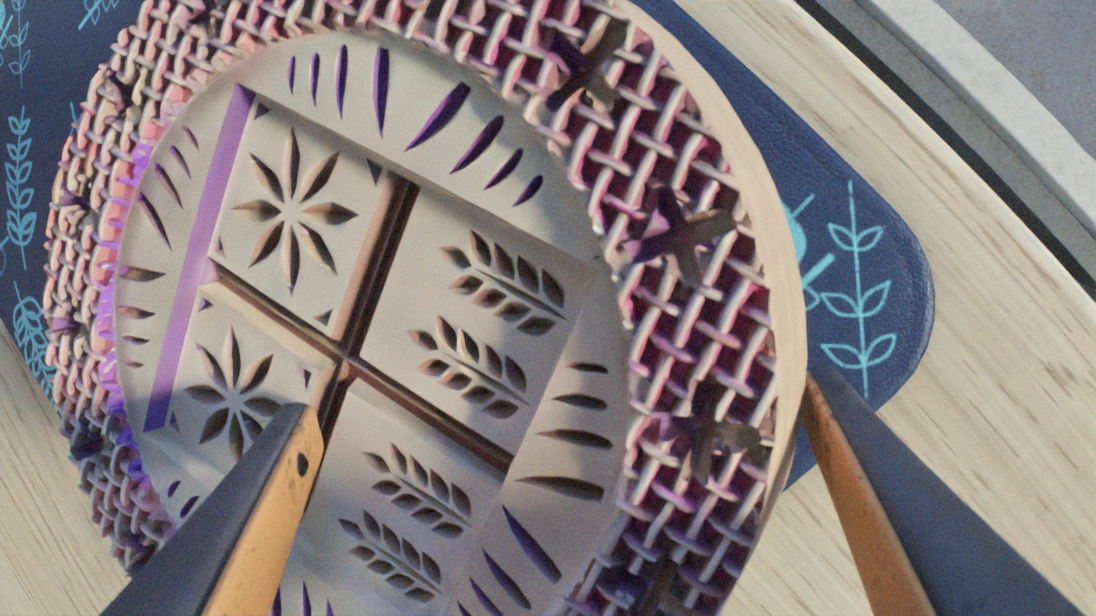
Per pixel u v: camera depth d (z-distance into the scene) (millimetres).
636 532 95
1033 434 150
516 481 102
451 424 111
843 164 155
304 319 116
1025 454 151
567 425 98
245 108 115
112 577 274
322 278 114
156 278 125
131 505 132
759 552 177
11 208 264
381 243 113
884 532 79
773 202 100
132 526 130
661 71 85
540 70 90
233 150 117
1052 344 147
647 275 91
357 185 110
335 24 101
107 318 129
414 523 113
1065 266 398
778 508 174
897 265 153
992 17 853
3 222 268
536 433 100
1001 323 150
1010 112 300
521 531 103
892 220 153
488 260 105
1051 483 149
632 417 92
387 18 97
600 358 95
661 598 95
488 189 98
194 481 126
